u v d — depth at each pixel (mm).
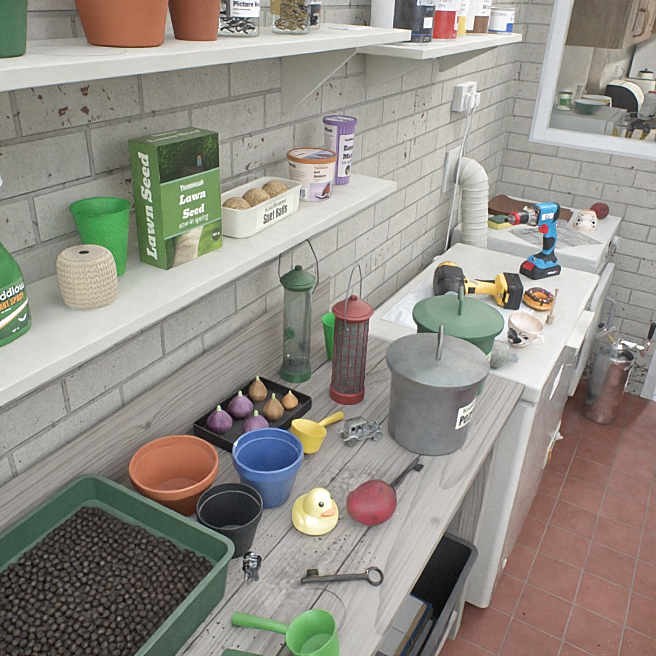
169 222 967
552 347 1757
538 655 1878
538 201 2985
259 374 1507
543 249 2164
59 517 1022
